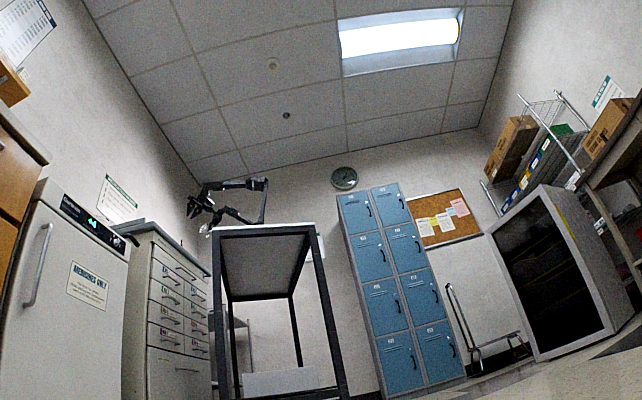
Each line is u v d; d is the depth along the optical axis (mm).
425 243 2845
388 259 2368
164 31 2063
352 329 2534
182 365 1273
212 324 2396
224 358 1019
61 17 1443
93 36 1825
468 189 3106
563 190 1417
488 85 3008
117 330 915
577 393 494
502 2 2157
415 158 3445
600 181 1330
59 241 754
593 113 1702
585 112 1785
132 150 2278
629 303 1037
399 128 3423
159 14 1937
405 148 3549
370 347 2383
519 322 2267
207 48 2276
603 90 1533
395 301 2175
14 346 492
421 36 2463
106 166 1892
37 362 545
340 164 3560
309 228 1411
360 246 2467
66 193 822
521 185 2354
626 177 1405
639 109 929
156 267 1307
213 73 2484
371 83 2846
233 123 2996
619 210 1616
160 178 2701
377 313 2149
